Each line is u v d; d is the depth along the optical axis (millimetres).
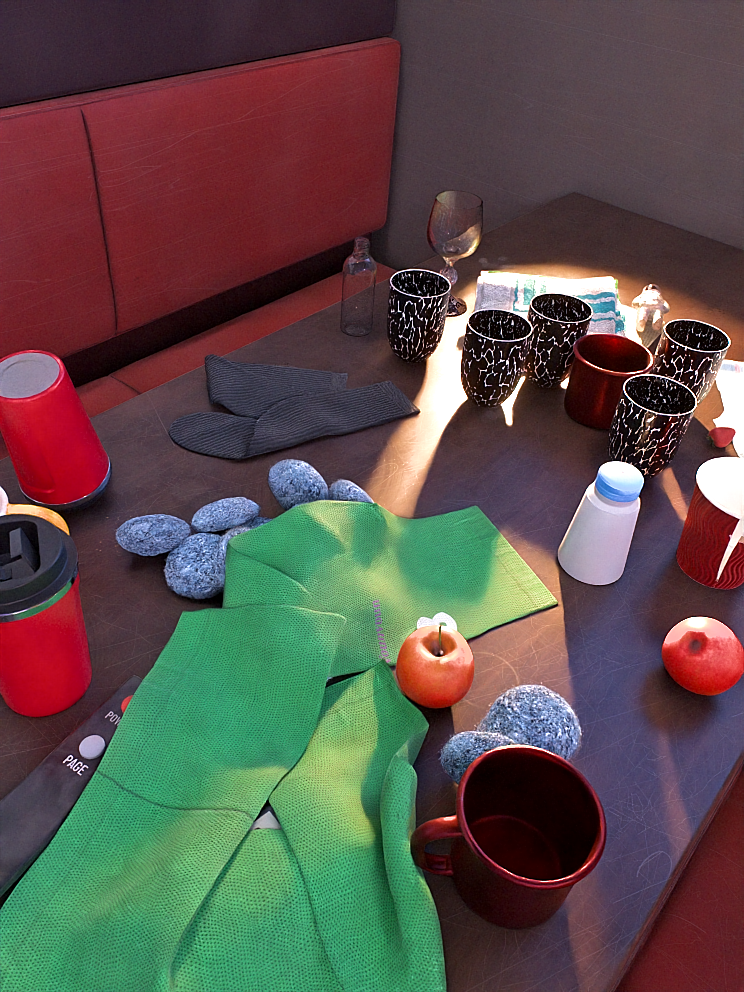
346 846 499
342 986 459
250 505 720
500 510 797
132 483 790
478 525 774
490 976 478
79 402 698
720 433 887
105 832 524
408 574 717
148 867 491
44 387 655
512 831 544
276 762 555
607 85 1364
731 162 1291
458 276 1186
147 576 699
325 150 1536
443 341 1040
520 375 900
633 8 1281
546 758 505
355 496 712
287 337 1021
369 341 1027
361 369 976
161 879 473
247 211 1458
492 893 473
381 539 712
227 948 455
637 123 1360
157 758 560
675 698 640
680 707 633
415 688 586
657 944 775
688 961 758
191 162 1314
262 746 573
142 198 1276
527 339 864
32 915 484
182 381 930
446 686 579
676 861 539
